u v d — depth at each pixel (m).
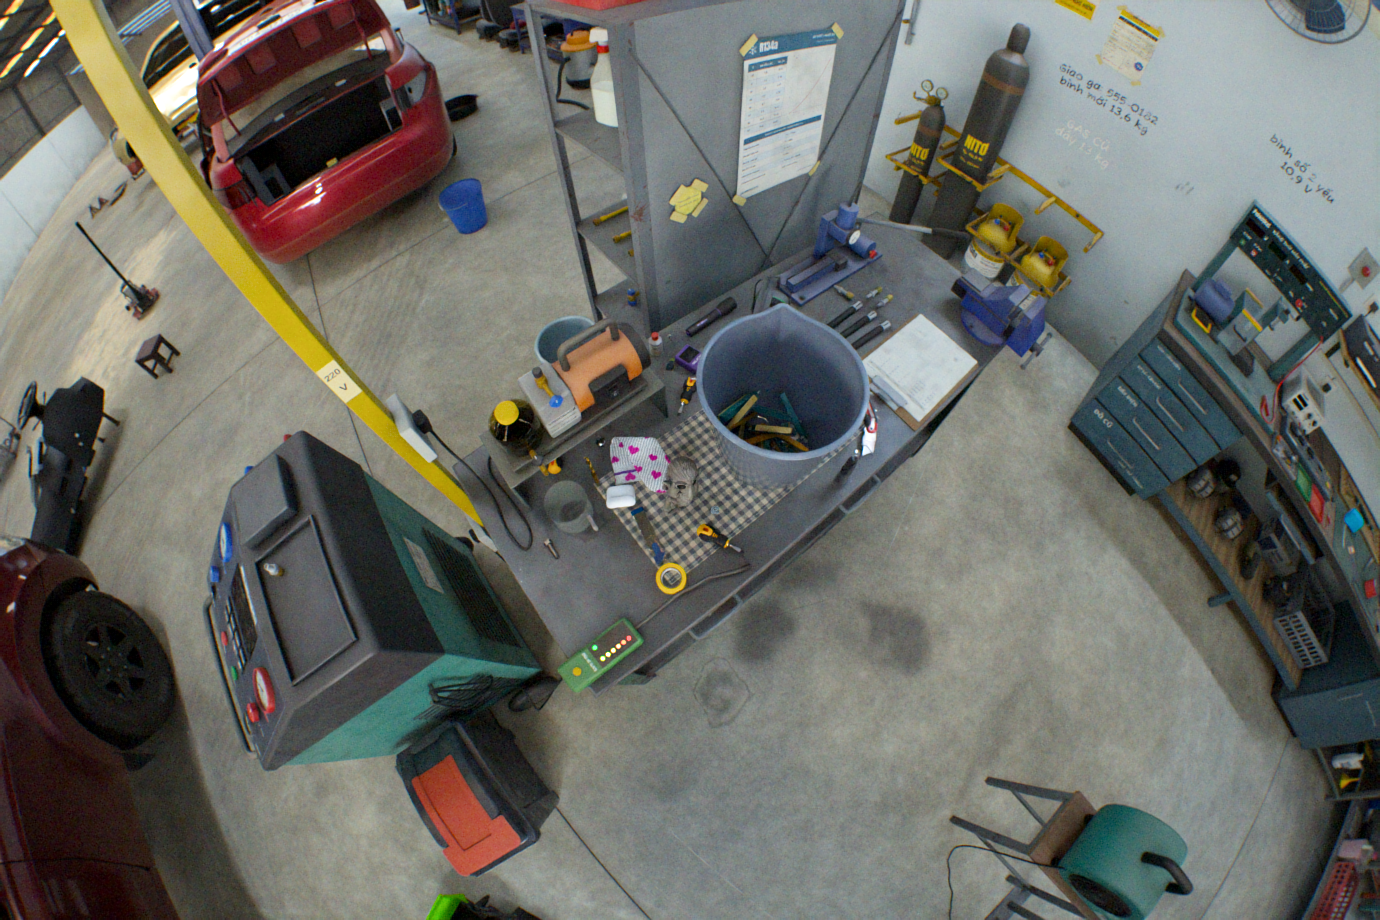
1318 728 0.925
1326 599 1.132
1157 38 1.006
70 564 1.082
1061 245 2.024
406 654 0.764
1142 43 1.078
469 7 5.282
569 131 1.042
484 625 1.275
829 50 0.915
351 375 0.687
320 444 0.934
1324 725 0.888
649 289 1.218
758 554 0.987
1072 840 0.854
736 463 0.926
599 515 1.029
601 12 0.681
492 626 1.336
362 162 2.228
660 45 0.707
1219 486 1.633
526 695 1.432
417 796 1.015
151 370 2.314
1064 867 0.741
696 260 1.251
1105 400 1.747
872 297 1.314
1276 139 0.808
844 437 0.796
